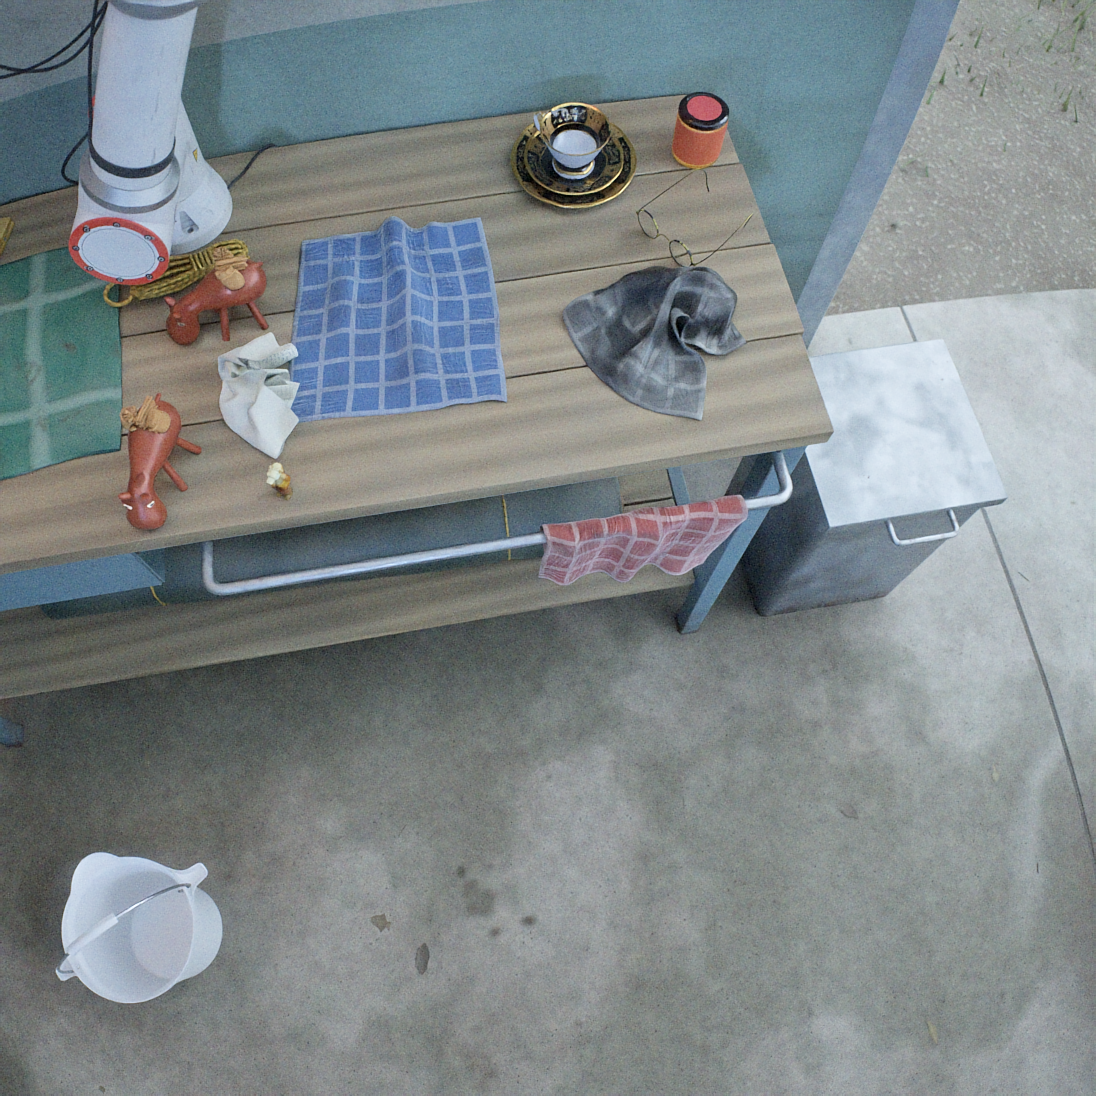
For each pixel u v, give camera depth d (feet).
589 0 3.813
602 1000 5.380
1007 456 6.789
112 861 4.942
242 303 3.669
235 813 5.798
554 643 6.227
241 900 5.595
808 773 5.892
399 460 3.593
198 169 3.788
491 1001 5.379
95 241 3.298
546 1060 5.251
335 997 5.383
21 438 3.616
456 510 5.146
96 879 4.932
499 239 4.017
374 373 3.745
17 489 3.547
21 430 3.633
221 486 3.549
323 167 4.181
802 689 6.105
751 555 6.188
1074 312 7.332
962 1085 5.106
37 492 3.541
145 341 3.811
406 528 5.122
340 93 4.052
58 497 3.533
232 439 3.630
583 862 5.683
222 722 6.023
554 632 6.258
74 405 3.678
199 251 3.996
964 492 4.823
